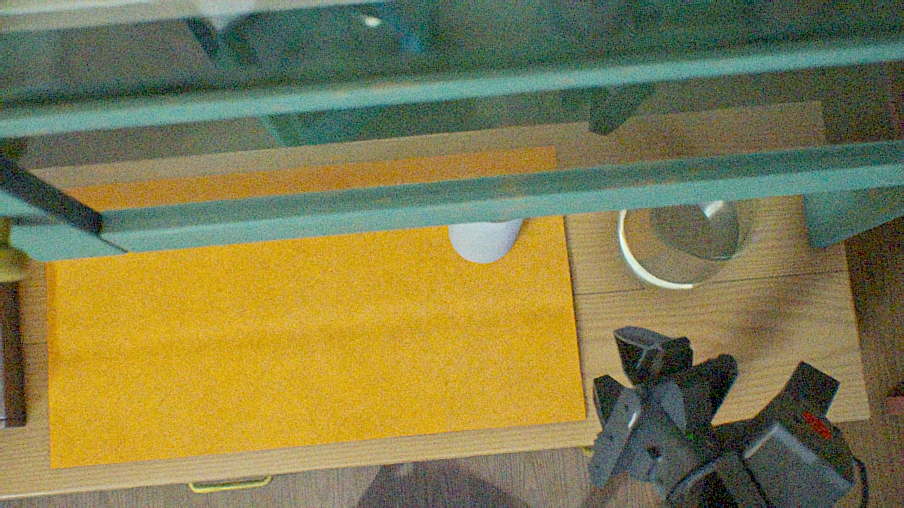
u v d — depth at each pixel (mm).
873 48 354
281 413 995
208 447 989
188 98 349
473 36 614
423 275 1018
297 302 1012
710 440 654
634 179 558
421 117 605
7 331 980
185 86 608
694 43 614
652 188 559
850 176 573
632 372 689
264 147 602
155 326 1008
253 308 1010
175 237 569
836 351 1011
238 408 996
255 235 585
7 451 992
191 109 350
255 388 998
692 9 618
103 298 1014
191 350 1004
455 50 613
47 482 987
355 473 1828
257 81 609
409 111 606
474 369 1002
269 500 1820
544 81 355
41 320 1014
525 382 1001
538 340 1007
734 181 560
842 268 1025
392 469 1830
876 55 360
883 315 1881
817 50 353
